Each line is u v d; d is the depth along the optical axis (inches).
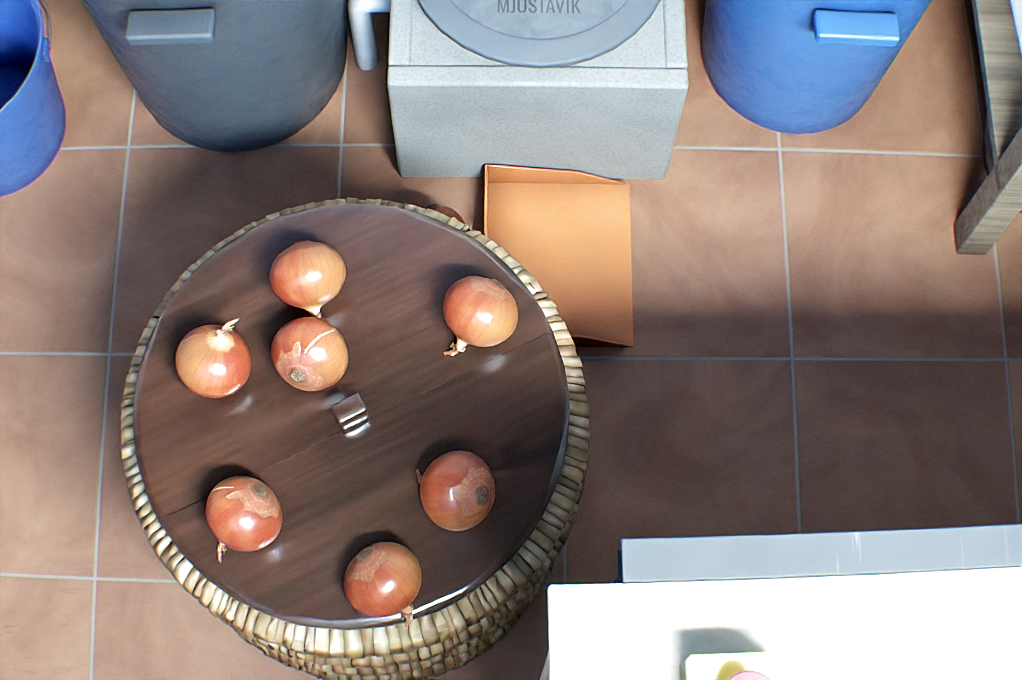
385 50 86.05
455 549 59.37
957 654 41.03
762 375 80.82
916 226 83.57
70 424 79.18
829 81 77.83
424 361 61.60
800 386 80.68
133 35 65.95
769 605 41.38
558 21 73.39
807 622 41.26
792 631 41.18
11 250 82.04
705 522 78.42
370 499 59.88
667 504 78.66
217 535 57.37
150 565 77.07
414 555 57.56
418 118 76.75
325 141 84.29
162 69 73.49
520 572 60.09
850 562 41.89
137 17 66.21
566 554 77.78
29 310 81.02
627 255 82.59
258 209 83.01
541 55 72.92
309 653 60.57
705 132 84.94
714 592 41.47
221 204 83.06
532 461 60.48
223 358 58.88
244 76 74.76
